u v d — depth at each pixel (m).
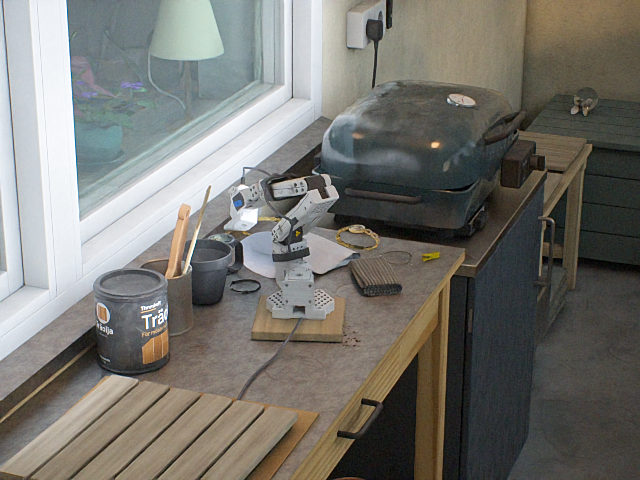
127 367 2.209
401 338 2.366
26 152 2.151
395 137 2.875
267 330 2.324
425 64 3.979
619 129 4.707
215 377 2.206
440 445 2.806
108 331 2.196
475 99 3.049
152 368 2.222
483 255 2.849
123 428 2.006
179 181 2.682
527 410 3.520
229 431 1.996
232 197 2.455
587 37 5.023
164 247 2.540
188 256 2.305
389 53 3.662
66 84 2.187
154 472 1.895
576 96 4.868
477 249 2.876
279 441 2.017
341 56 3.327
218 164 2.773
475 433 3.003
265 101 3.057
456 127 2.896
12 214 2.181
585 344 4.278
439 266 2.613
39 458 1.927
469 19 4.354
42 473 1.892
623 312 4.489
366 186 2.906
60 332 2.223
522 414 3.466
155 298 2.188
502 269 3.033
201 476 1.901
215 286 2.440
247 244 2.638
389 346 2.309
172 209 2.593
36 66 2.100
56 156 2.188
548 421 3.846
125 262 2.449
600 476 3.589
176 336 2.338
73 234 2.269
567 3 5.007
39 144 2.138
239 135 2.942
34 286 2.231
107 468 1.904
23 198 2.181
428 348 2.717
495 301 3.011
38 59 2.103
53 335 2.211
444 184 2.850
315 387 2.178
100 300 2.187
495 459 3.234
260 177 2.892
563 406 3.923
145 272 2.256
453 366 2.901
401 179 2.869
